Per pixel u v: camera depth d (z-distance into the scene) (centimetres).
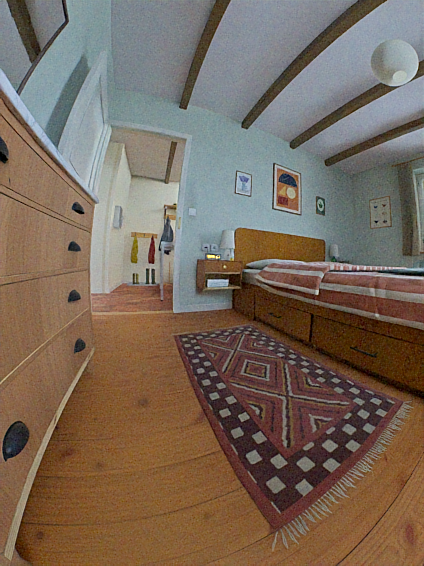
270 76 151.6
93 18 47.3
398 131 196.2
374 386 71.9
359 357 83.9
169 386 71.1
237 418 56.3
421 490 20.6
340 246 341.1
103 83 88.8
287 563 11.5
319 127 218.0
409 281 67.9
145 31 86.0
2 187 17.0
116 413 48.0
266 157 251.1
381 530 14.6
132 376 72.7
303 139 249.1
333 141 259.4
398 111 168.9
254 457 40.0
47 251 36.5
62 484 16.3
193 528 18.1
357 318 87.5
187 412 57.1
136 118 159.5
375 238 323.1
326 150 287.2
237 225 229.5
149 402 58.4
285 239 264.0
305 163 292.4
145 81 142.5
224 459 39.1
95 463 26.7
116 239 301.8
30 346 25.8
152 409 55.1
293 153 278.4
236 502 26.1
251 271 196.6
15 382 17.9
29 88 35.7
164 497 24.2
